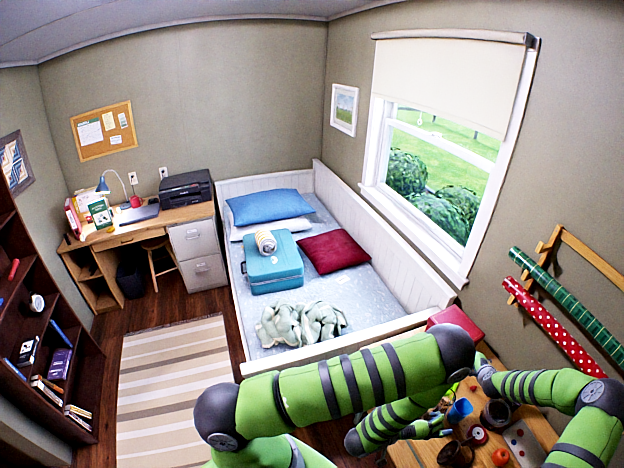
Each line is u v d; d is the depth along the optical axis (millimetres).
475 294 1225
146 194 2157
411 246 1631
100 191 1634
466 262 1224
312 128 2438
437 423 719
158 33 1386
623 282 576
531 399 490
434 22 951
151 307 2181
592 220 651
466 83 918
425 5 946
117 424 1381
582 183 652
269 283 1630
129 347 1841
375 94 1513
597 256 649
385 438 573
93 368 1573
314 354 1114
